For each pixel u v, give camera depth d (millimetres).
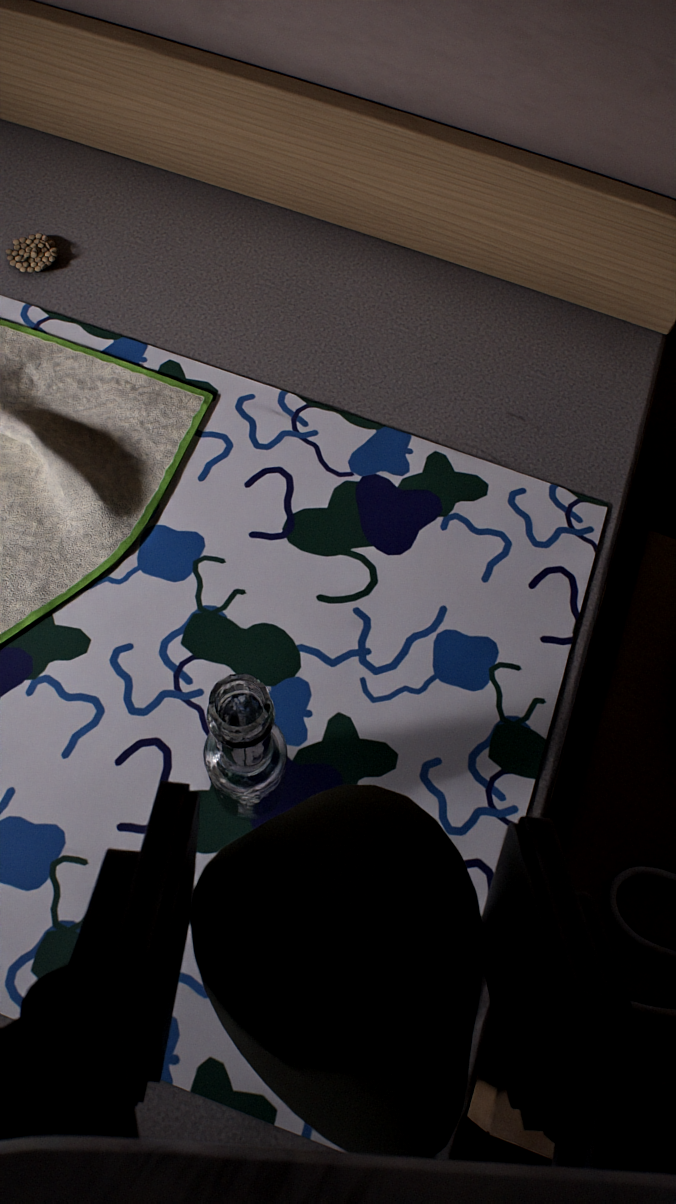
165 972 119
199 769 462
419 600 509
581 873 595
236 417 548
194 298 584
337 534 522
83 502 502
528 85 496
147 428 538
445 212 573
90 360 554
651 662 660
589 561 528
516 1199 79
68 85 585
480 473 546
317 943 133
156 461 529
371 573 514
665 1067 111
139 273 589
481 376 577
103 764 459
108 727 467
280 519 523
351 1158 83
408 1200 78
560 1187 81
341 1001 133
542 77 489
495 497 540
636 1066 112
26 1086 98
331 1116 139
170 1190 76
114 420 538
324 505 529
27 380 544
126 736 466
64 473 500
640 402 579
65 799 451
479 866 454
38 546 502
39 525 507
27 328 560
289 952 133
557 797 676
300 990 133
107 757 461
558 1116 119
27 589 491
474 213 566
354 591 508
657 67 461
